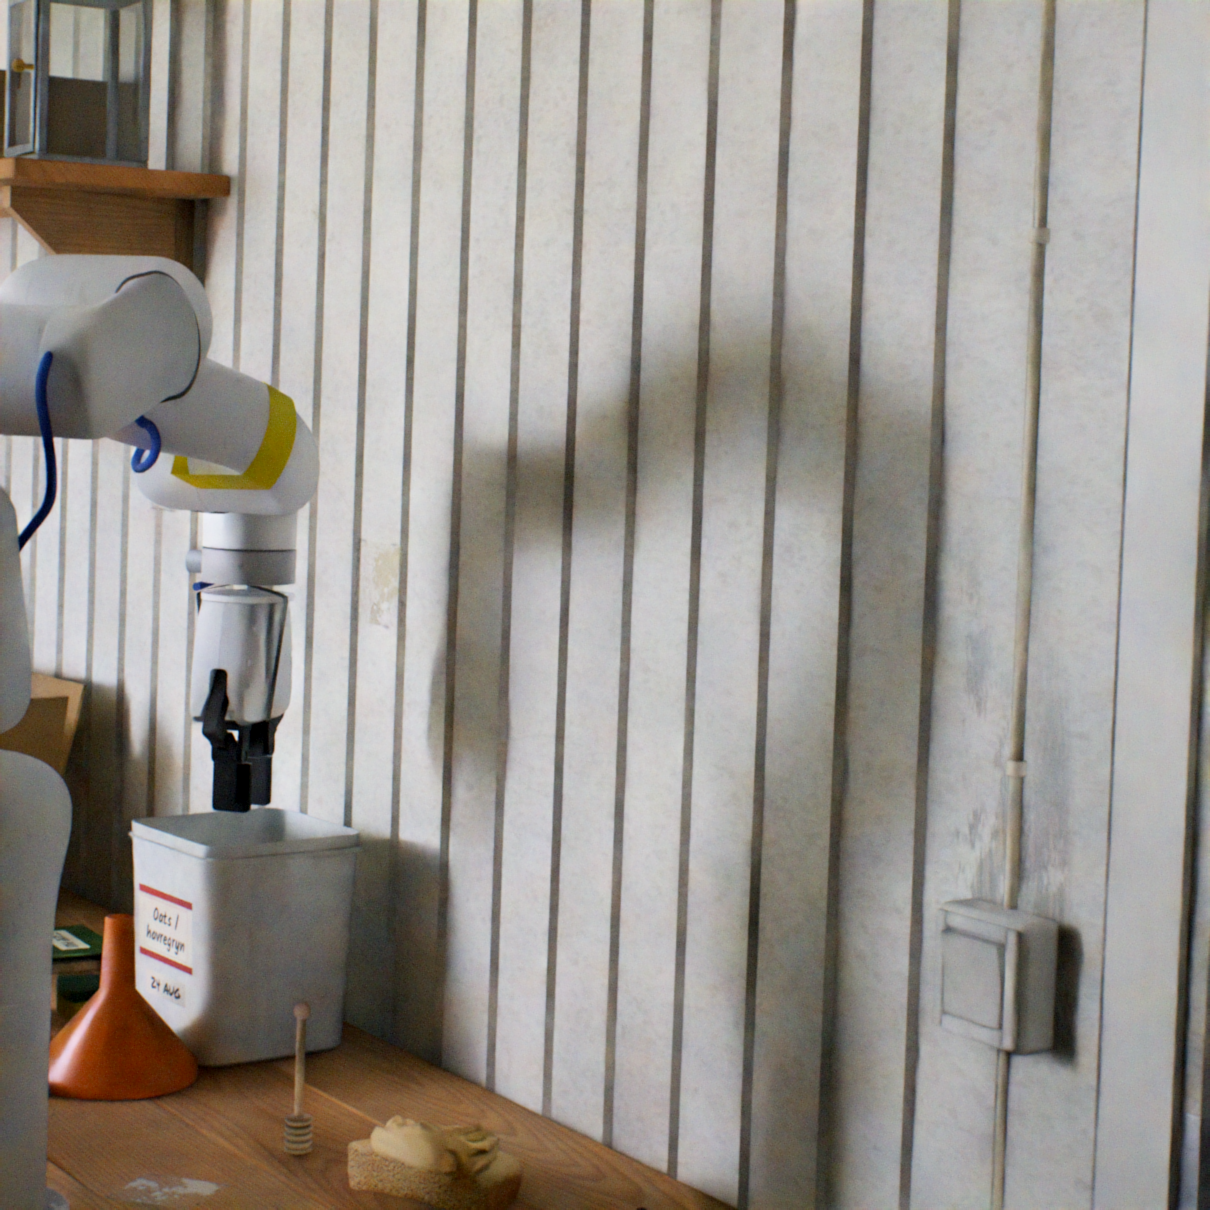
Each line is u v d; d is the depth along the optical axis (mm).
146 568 2587
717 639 1781
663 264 1839
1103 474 1473
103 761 2674
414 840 2131
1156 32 1431
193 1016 2052
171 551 2537
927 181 1602
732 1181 1762
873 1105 1638
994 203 1551
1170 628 1419
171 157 2557
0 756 1628
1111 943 1454
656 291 1846
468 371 2078
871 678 1643
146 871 2110
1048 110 1504
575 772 1929
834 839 1678
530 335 1987
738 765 1760
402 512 2155
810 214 1699
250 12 2414
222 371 1839
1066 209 1500
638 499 1875
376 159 2194
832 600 1677
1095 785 1476
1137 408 1441
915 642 1608
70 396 1553
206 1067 2052
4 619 1583
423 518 2123
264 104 2373
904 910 1615
